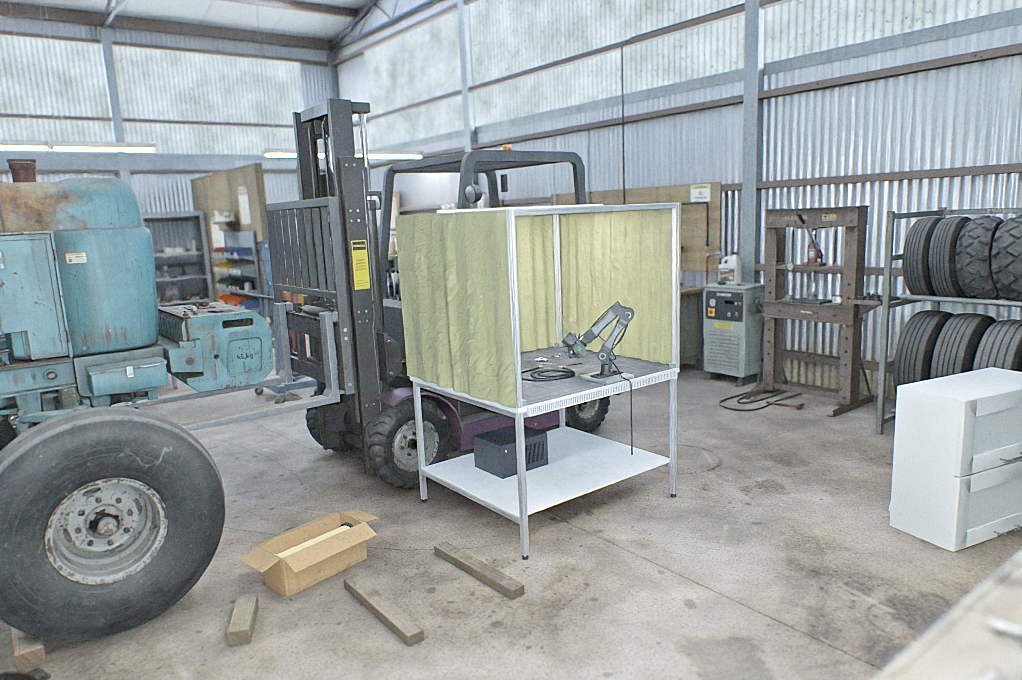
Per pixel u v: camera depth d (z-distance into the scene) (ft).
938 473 11.366
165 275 38.704
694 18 23.058
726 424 18.354
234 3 37.908
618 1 25.790
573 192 29.036
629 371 13.283
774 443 16.745
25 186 11.095
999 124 17.042
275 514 13.960
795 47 20.772
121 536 10.235
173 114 39.360
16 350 11.185
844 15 19.550
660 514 13.162
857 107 19.608
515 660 9.057
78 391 11.678
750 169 22.089
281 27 41.377
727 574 10.923
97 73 36.963
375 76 40.631
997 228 15.494
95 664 9.375
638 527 12.668
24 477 8.990
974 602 4.595
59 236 11.266
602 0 26.355
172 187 39.739
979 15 17.016
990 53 16.668
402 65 38.224
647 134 25.560
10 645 9.900
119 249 11.789
